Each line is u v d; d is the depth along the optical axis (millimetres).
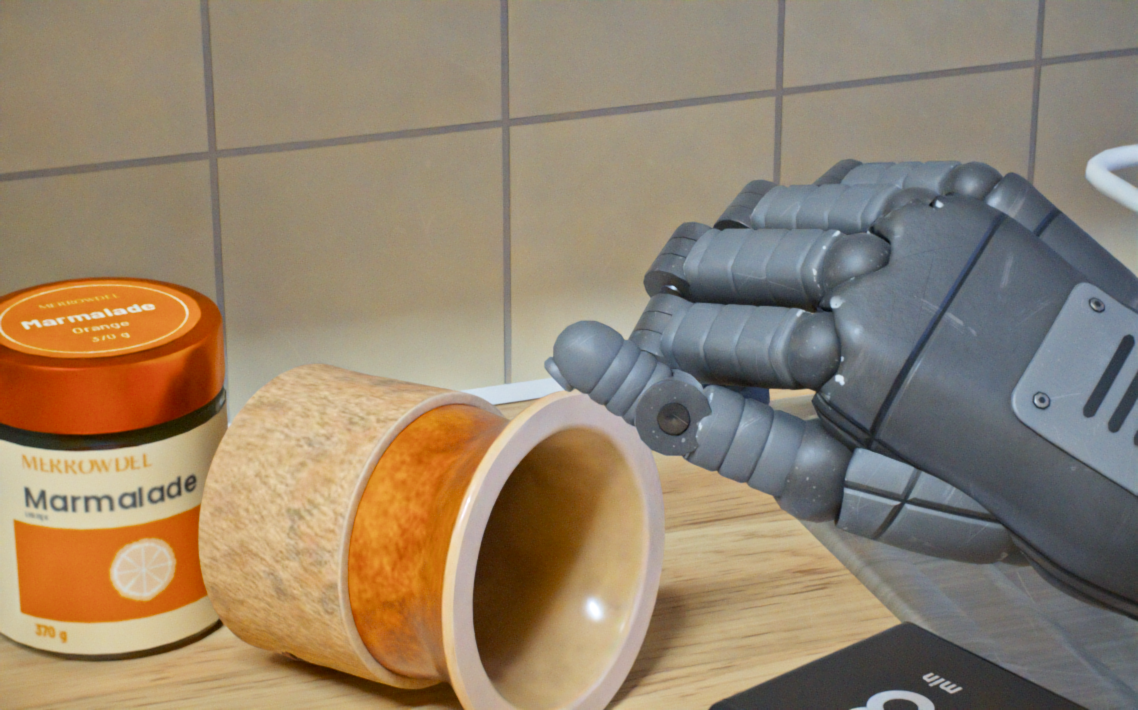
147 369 810
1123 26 1050
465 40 964
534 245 999
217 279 963
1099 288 539
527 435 762
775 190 563
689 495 944
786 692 688
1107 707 811
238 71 940
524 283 1003
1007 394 518
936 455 519
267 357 980
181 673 834
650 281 559
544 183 992
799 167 1024
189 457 828
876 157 1034
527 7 967
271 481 793
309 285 976
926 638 713
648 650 846
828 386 520
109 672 835
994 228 534
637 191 1006
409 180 975
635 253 1014
